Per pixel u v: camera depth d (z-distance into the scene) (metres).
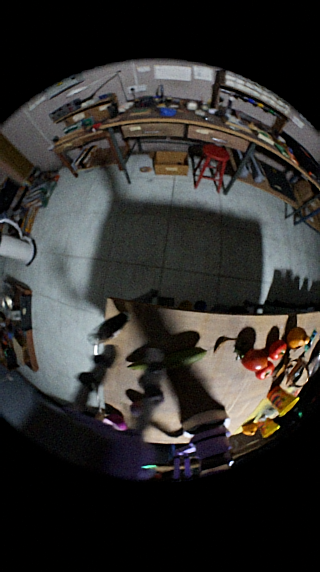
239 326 0.251
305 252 1.020
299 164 0.353
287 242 1.060
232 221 1.130
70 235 1.228
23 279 1.229
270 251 1.068
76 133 0.701
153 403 0.057
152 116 0.445
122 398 0.243
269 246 1.075
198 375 0.242
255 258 1.074
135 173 1.267
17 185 1.456
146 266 1.133
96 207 1.243
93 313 1.116
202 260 1.108
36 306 1.169
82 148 1.141
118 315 0.222
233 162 0.914
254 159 0.785
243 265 1.076
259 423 0.147
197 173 1.220
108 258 1.164
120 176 1.277
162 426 0.218
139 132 0.584
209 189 1.186
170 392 0.240
